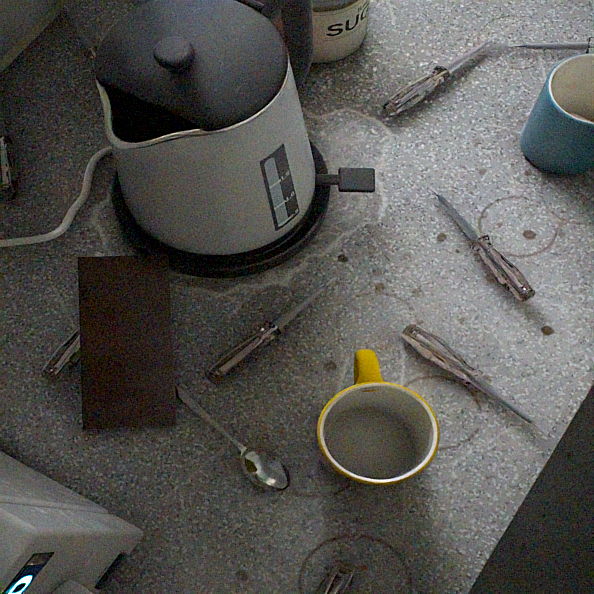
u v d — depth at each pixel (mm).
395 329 669
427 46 771
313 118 743
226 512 617
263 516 616
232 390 651
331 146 732
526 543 1465
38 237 674
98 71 505
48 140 737
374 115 744
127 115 627
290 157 576
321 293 681
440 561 603
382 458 624
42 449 636
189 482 625
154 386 639
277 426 640
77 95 755
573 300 677
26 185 721
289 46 645
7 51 765
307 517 615
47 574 414
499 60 765
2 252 697
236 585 598
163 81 497
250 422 642
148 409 635
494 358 659
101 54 509
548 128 662
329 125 740
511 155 727
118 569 564
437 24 780
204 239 631
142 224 655
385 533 610
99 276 652
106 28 782
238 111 493
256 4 523
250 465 625
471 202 711
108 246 698
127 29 513
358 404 619
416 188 716
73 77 762
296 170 600
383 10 787
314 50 744
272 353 662
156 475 627
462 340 665
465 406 645
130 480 626
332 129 739
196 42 505
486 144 732
